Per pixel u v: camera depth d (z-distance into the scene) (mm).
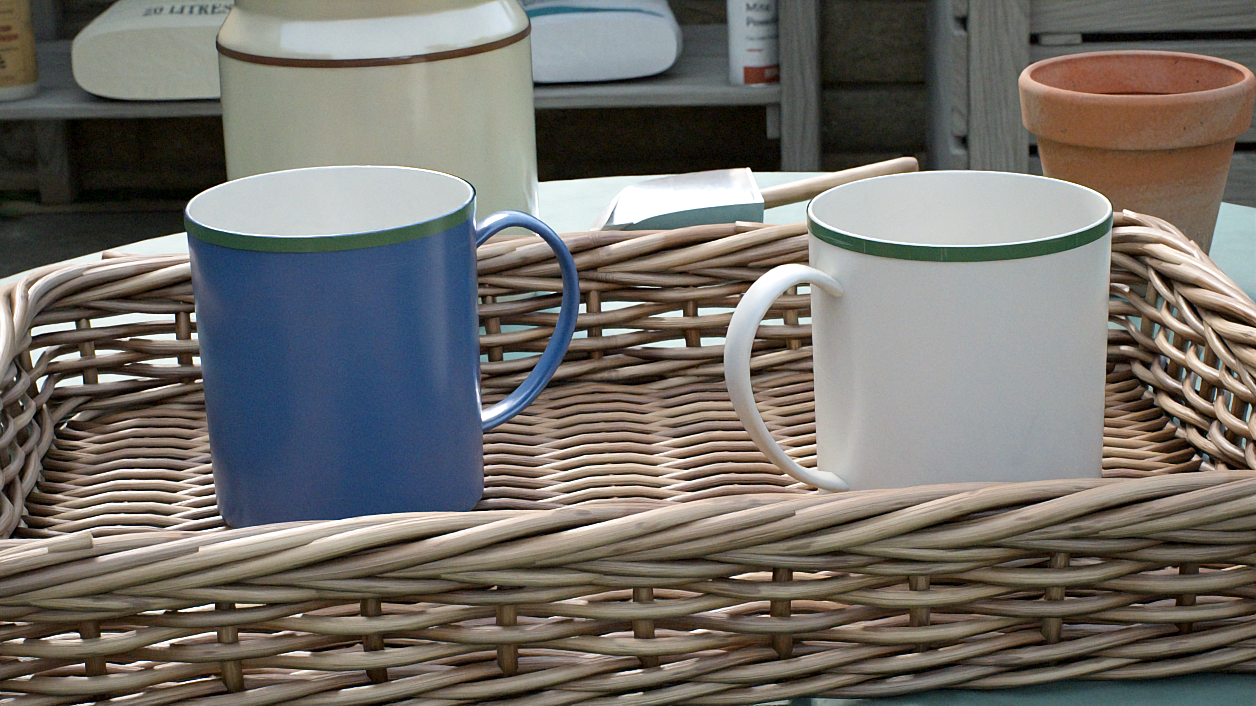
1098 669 685
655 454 858
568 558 659
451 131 989
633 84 3690
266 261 745
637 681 676
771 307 916
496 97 1000
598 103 3645
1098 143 992
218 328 763
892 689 682
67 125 4221
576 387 915
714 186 1146
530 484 831
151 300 906
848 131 4174
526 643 678
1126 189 1001
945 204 788
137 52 3659
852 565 669
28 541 657
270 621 669
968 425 723
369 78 974
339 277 744
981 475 727
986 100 3154
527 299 913
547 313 915
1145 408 881
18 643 665
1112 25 3166
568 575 664
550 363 808
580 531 658
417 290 755
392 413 761
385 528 657
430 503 776
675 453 854
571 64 3671
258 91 990
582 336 1001
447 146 990
